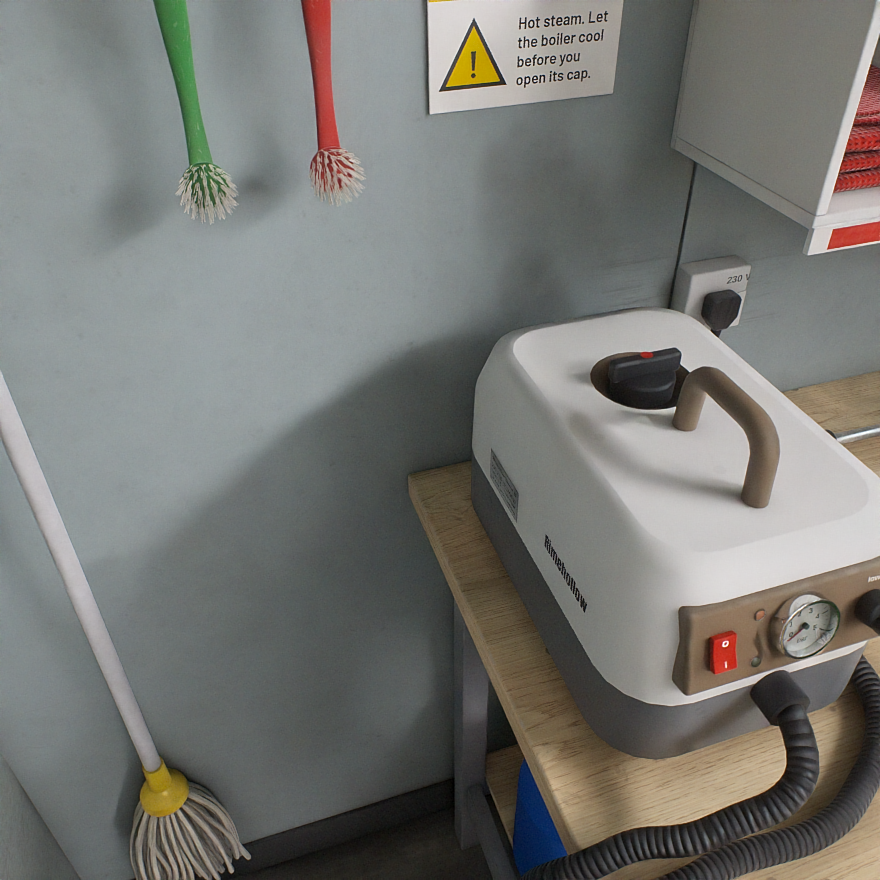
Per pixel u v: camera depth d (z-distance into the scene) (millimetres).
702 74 821
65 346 823
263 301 861
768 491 628
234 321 865
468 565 937
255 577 1096
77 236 764
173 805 1191
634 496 649
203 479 974
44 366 829
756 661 620
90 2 659
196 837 1234
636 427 721
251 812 1430
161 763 1170
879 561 625
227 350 882
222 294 842
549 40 787
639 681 645
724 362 801
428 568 1194
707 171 937
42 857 1219
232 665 1187
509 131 834
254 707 1260
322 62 690
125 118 717
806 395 1191
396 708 1380
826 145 683
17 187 723
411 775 1524
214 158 760
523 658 834
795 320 1126
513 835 1315
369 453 1030
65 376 842
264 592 1118
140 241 784
